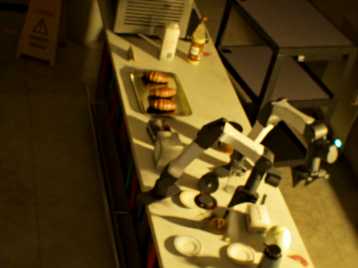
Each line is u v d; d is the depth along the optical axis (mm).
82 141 4862
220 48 4849
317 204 4832
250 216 3054
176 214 3077
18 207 4243
